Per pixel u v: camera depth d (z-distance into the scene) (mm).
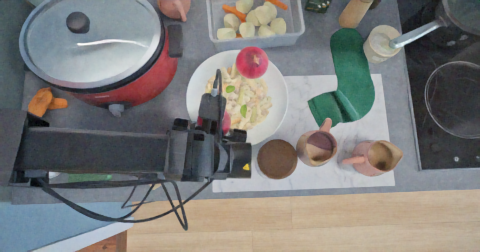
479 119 750
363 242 1562
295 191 721
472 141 739
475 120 749
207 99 526
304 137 664
